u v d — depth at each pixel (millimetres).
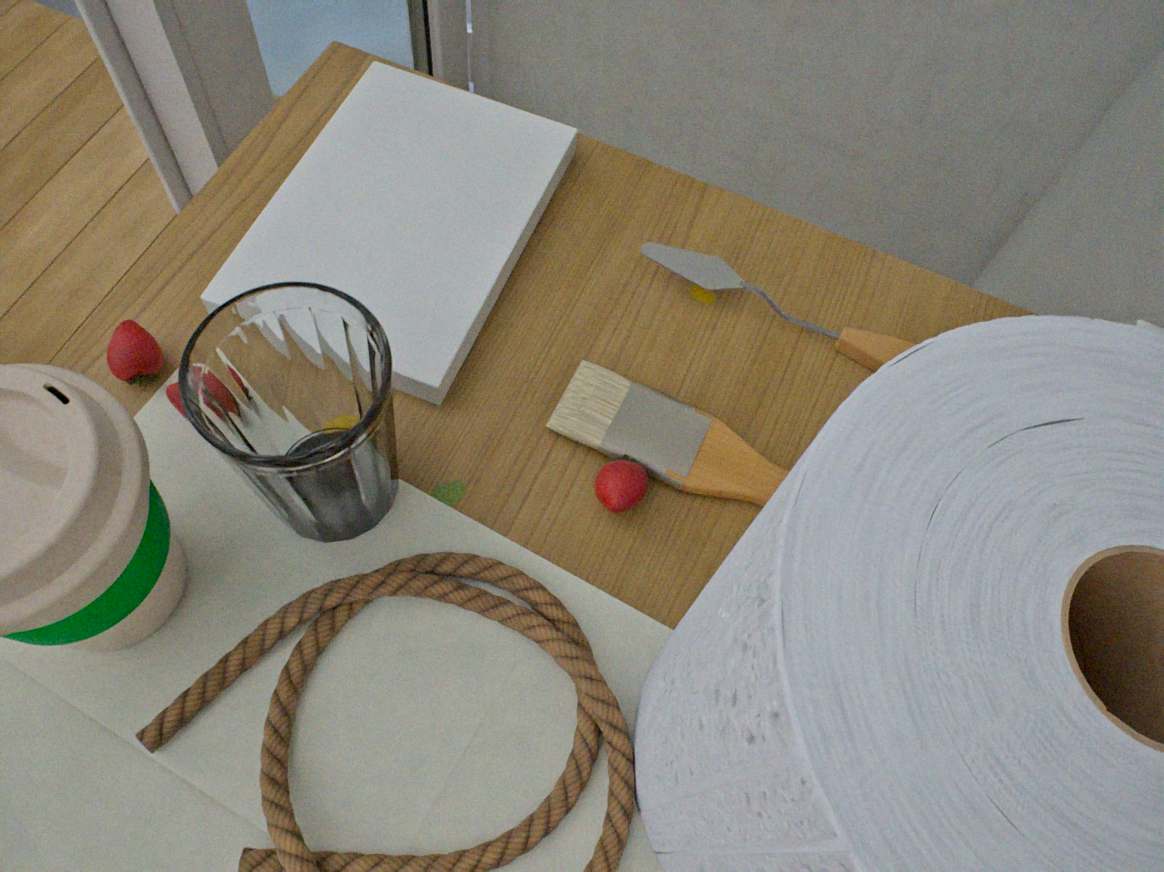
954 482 182
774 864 191
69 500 258
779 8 1131
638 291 449
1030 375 195
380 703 348
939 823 151
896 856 148
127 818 322
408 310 412
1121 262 828
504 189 449
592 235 463
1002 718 160
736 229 472
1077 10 976
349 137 458
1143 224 814
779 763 168
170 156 911
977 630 167
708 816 231
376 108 468
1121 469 186
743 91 1262
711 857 244
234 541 373
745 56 1212
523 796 336
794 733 157
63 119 1590
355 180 445
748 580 194
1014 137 1140
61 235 1474
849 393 431
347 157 451
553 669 359
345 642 358
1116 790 156
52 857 314
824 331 438
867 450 183
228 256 440
